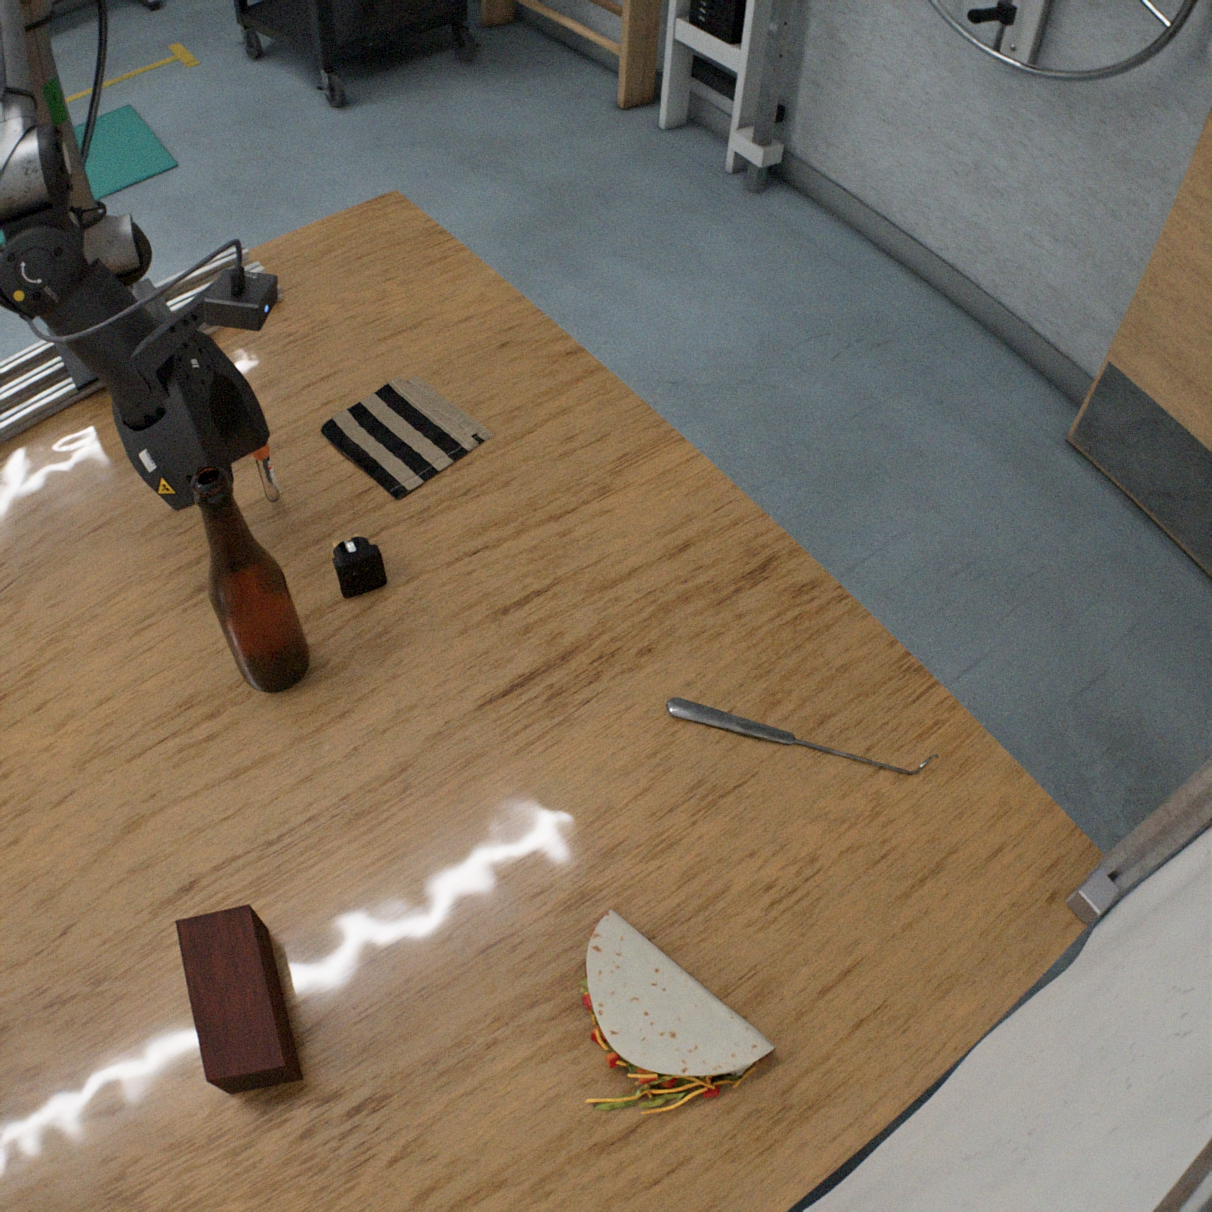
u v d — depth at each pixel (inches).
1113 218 77.32
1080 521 82.97
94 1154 23.74
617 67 124.36
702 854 29.72
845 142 100.27
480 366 40.92
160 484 30.87
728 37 98.75
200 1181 23.66
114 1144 23.98
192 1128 24.50
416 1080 25.74
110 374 28.83
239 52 130.79
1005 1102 17.11
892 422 88.46
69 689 32.07
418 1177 24.21
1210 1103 8.08
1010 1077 19.06
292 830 29.72
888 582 78.47
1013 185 85.01
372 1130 24.88
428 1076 25.82
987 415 89.73
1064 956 61.54
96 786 30.16
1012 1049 21.89
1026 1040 21.36
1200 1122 7.87
